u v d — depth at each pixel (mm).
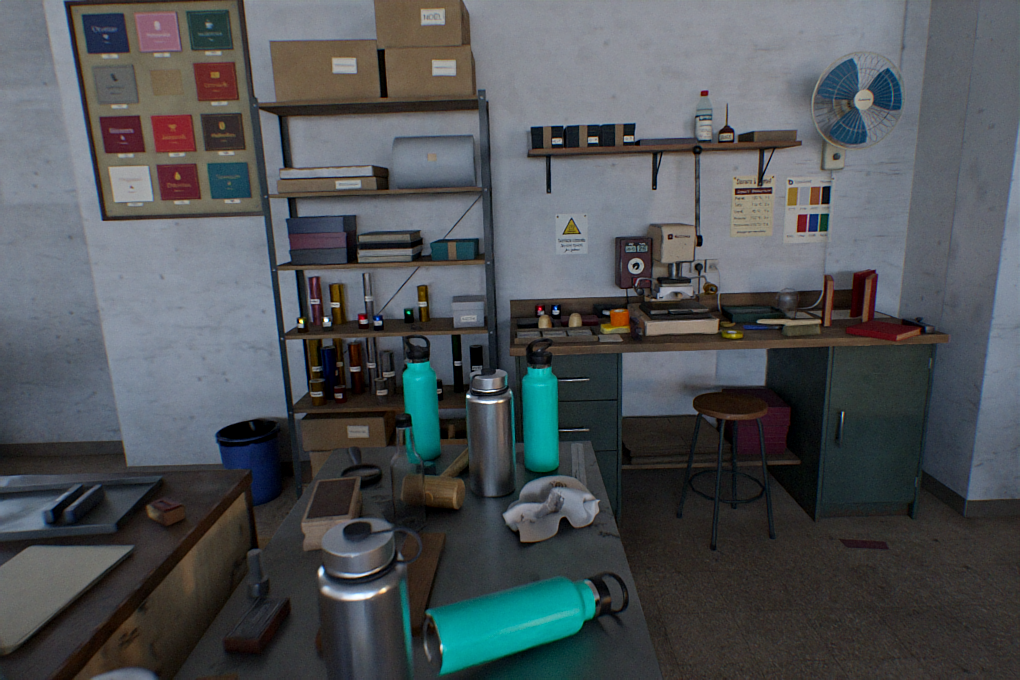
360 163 3144
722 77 3053
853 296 2993
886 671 1975
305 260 2926
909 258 3203
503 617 770
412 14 2681
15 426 3878
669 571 2527
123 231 3219
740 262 3252
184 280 3275
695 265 3210
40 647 703
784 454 3049
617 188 3170
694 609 2295
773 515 2930
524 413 1324
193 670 802
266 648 837
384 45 2716
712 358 3366
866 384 2710
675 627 2204
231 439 3076
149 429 3458
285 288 3284
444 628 737
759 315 2973
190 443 3476
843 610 2263
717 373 3385
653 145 2912
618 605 901
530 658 804
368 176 2821
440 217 3203
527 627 779
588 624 863
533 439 1317
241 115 3080
